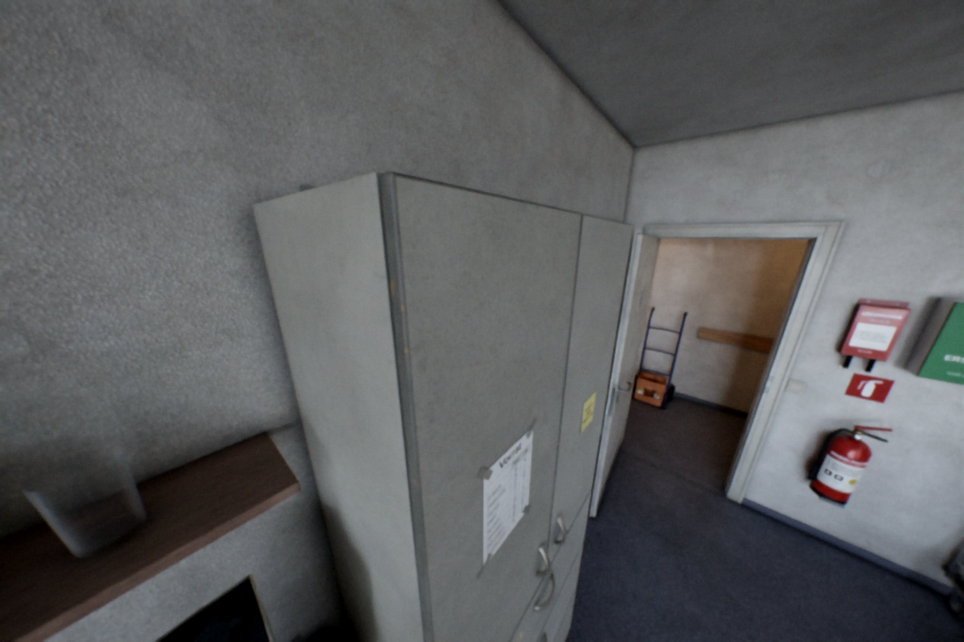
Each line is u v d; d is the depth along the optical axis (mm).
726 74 1159
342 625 831
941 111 1294
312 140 539
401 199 228
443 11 696
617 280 792
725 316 3141
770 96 1326
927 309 1437
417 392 284
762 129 1657
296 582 692
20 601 302
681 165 1931
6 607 297
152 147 396
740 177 1761
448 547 385
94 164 363
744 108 1448
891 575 1697
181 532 374
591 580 1650
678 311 3419
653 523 1991
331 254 318
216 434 514
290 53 490
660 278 3462
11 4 305
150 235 410
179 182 421
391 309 265
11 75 312
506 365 410
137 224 399
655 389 3364
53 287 357
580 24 904
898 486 1633
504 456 460
